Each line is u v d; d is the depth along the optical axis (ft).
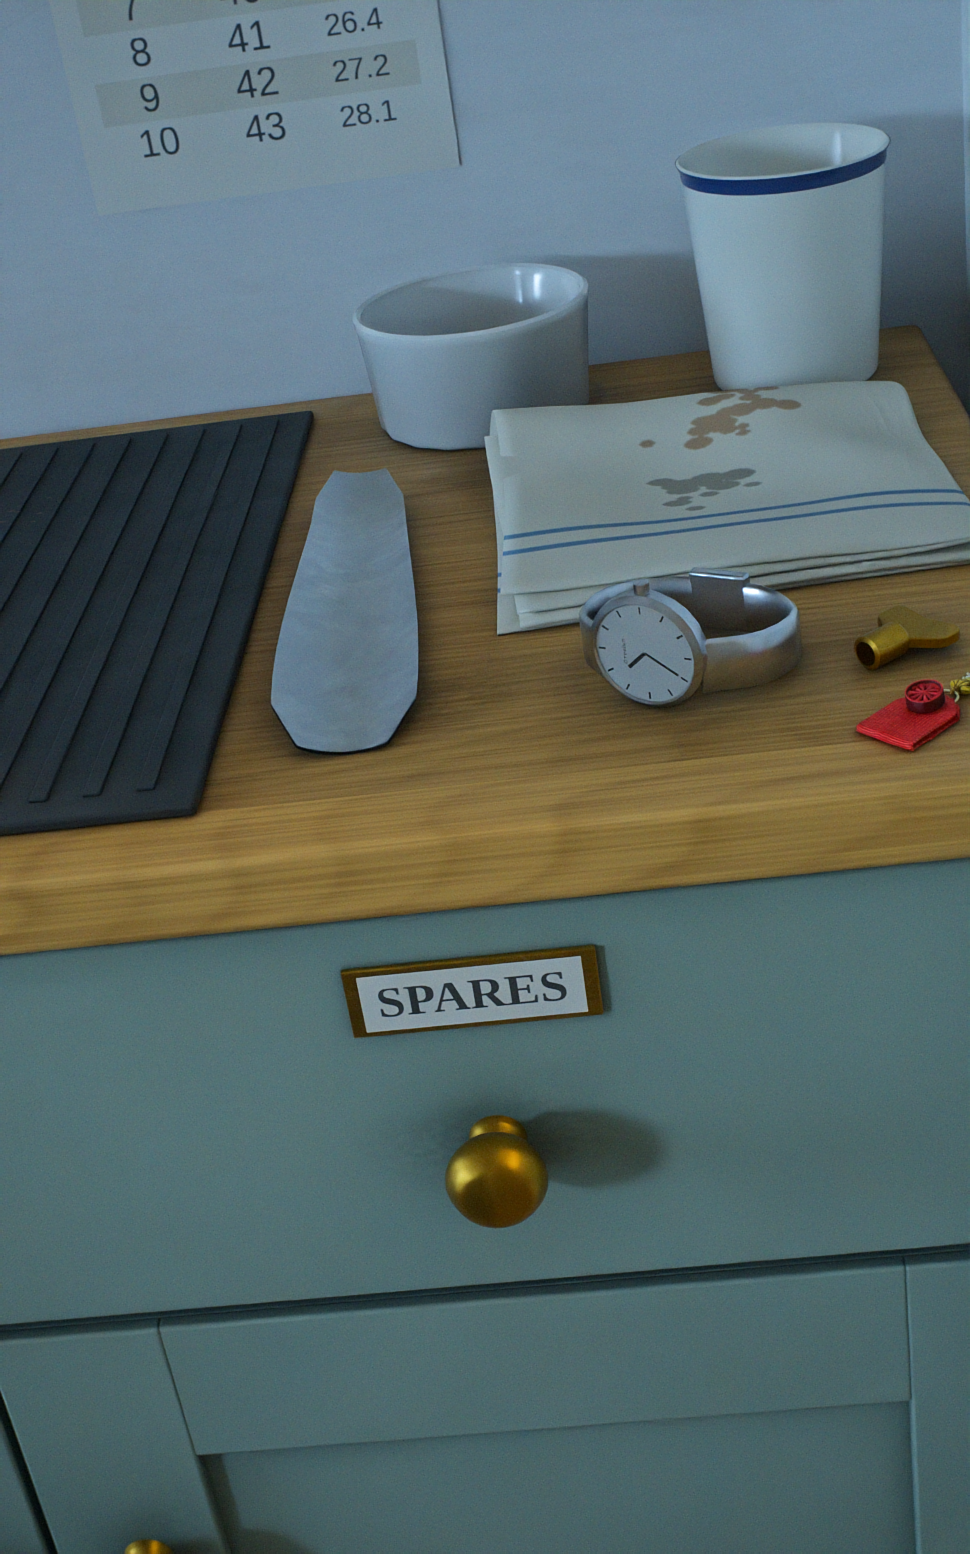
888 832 1.629
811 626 1.884
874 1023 1.748
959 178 2.587
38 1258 1.911
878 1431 2.016
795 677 1.800
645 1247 1.883
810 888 1.681
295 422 2.571
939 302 2.667
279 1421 2.011
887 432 2.219
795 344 2.370
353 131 2.576
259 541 2.231
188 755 1.803
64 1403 2.006
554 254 2.650
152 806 1.730
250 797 1.746
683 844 1.641
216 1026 1.770
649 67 2.530
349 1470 2.065
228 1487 2.083
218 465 2.459
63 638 2.063
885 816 1.622
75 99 2.566
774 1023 1.751
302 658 1.935
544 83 2.543
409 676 1.871
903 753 1.656
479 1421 2.003
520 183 2.605
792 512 2.068
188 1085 1.803
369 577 2.122
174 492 2.397
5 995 1.759
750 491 2.148
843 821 1.626
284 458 2.458
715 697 1.788
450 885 1.666
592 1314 1.927
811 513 2.055
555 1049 1.772
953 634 1.785
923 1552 2.078
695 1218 1.863
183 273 2.676
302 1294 1.924
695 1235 1.874
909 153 2.573
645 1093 1.793
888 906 1.688
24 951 1.714
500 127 2.571
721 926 1.703
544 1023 1.758
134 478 2.470
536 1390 1.980
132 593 2.143
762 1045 1.763
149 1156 1.845
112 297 2.695
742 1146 1.820
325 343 2.718
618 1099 1.797
